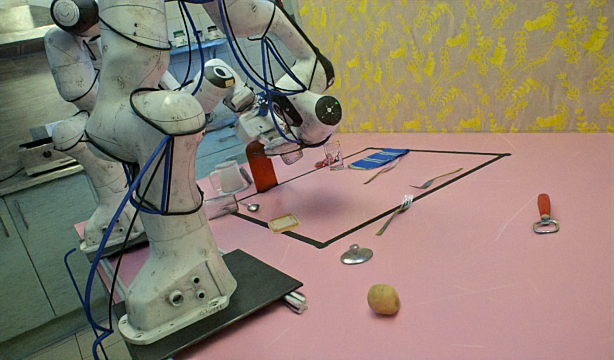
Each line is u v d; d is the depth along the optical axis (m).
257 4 0.960
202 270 0.810
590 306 0.611
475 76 1.579
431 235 0.941
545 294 0.660
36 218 2.429
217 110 3.509
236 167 1.712
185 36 3.171
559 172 1.094
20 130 2.844
